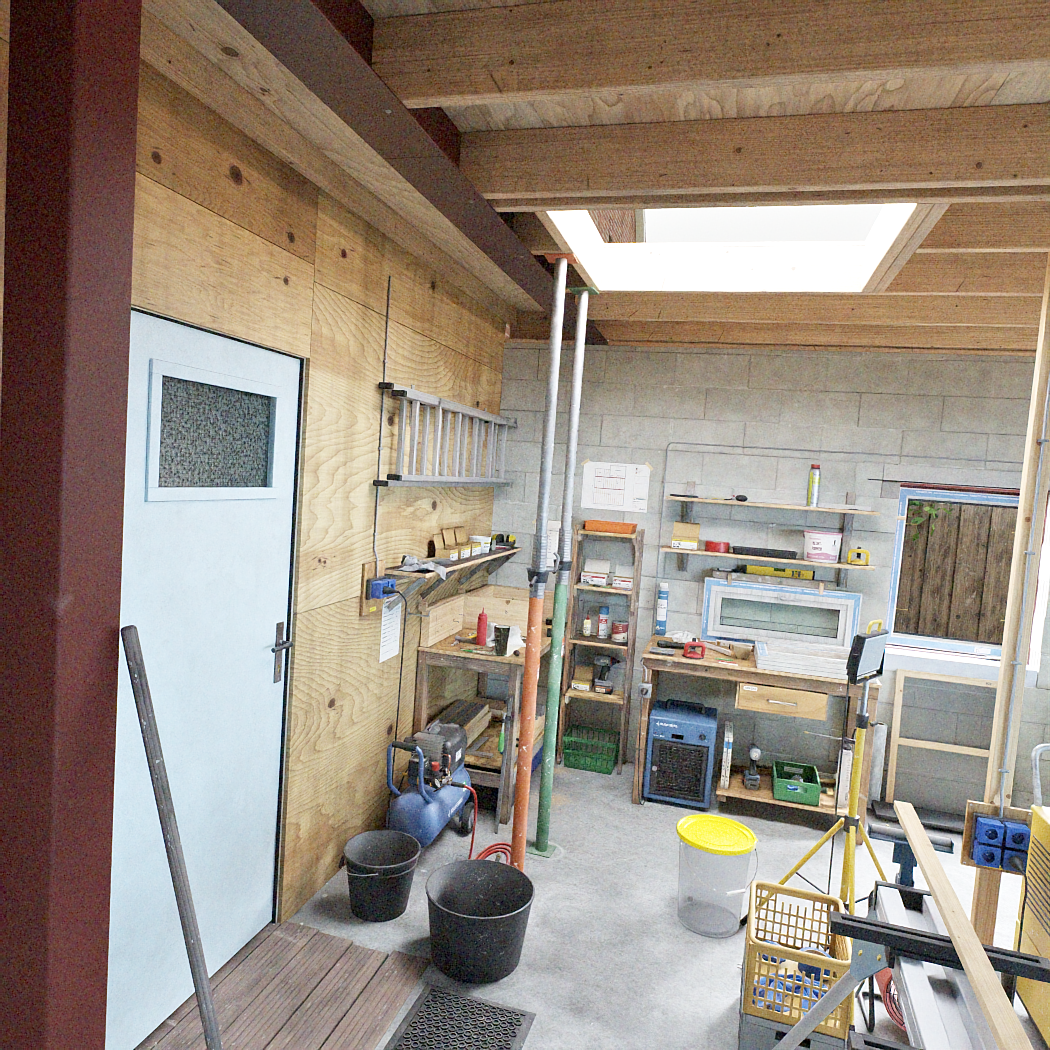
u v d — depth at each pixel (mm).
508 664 3915
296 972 2687
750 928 2422
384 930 2992
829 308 3883
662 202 2406
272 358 2643
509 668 3916
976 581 6758
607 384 4871
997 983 1367
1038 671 4309
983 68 1533
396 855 3264
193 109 2127
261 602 2707
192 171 2144
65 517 1101
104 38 1093
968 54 1522
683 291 3481
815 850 2981
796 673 4047
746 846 3096
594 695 4791
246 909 2784
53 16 1056
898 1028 2645
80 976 1203
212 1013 1298
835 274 3302
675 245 3473
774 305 3951
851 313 3857
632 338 4759
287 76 2168
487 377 4766
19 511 1115
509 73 1769
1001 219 2591
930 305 3760
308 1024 2448
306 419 2823
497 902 3035
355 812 3503
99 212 1111
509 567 5105
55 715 1117
